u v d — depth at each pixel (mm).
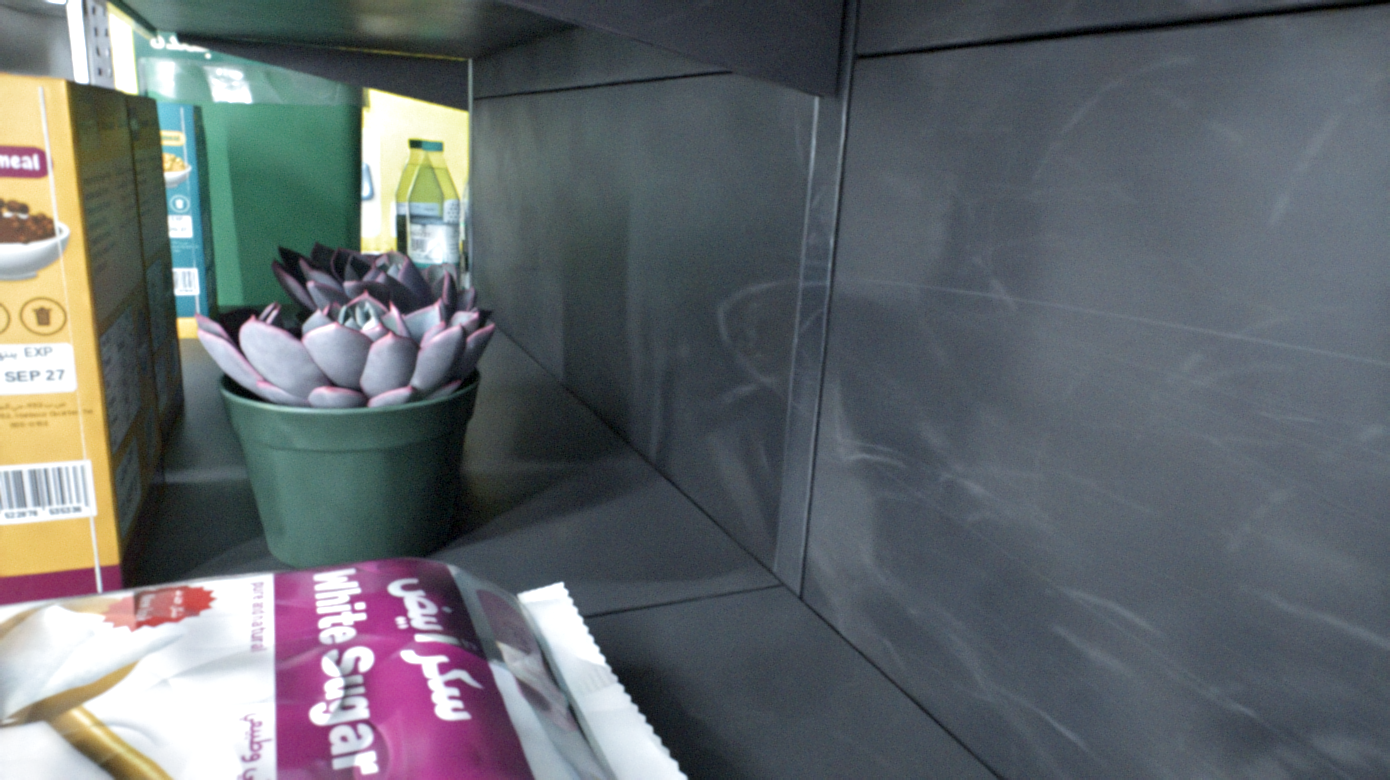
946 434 417
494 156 1232
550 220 998
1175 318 307
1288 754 280
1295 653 276
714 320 634
